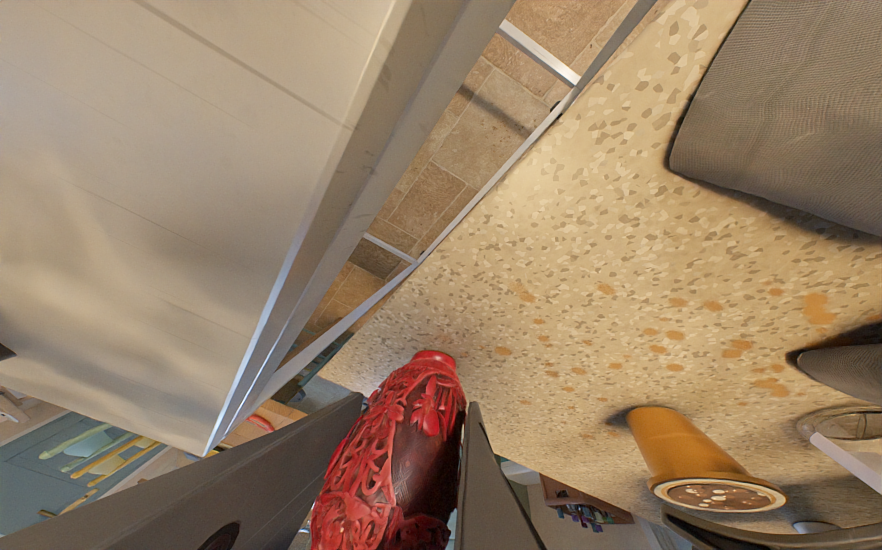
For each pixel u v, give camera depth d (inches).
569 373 3.48
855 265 2.05
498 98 27.69
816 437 2.98
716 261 2.23
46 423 65.90
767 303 2.37
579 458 4.92
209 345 3.57
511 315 3.04
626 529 45.02
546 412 4.16
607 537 46.15
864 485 3.78
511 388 3.94
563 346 3.19
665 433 3.05
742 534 3.67
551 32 23.99
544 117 27.95
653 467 2.91
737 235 2.07
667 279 2.41
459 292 2.97
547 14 23.35
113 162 2.01
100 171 2.09
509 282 2.76
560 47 24.47
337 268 3.88
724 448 3.86
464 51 1.99
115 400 6.19
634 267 2.40
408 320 3.43
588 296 2.68
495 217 2.35
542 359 3.41
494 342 3.38
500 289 2.84
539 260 2.54
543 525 55.60
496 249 2.55
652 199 2.03
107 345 4.24
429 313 3.28
